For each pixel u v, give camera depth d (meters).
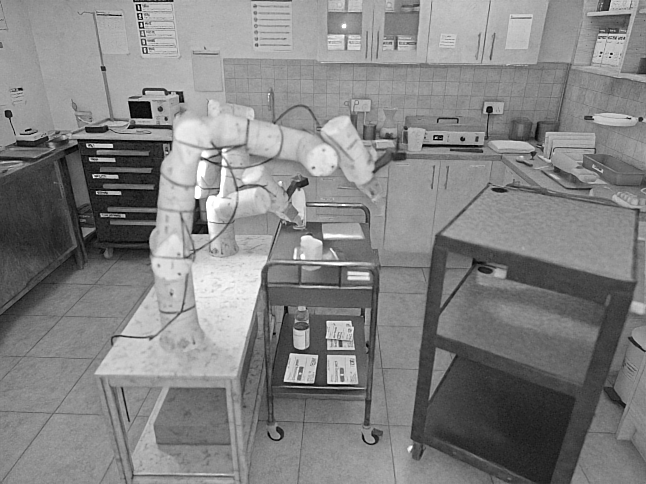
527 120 3.498
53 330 2.771
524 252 1.407
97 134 3.178
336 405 2.246
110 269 3.474
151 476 1.724
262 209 1.716
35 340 2.681
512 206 1.772
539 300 1.879
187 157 1.313
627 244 1.469
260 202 1.708
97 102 3.652
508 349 1.589
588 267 1.323
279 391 1.964
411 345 2.680
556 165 2.629
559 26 3.317
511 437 1.839
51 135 3.523
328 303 1.772
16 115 3.309
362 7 3.035
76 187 3.953
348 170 1.470
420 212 3.319
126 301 3.072
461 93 3.520
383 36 3.102
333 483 1.861
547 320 1.751
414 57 3.146
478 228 1.572
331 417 2.176
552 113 3.557
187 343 1.616
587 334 1.673
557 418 1.932
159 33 3.427
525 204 1.794
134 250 3.772
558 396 2.048
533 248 1.433
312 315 2.487
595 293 1.354
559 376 1.456
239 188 1.799
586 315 1.785
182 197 1.362
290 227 2.206
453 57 3.137
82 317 2.898
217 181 2.132
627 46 2.295
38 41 3.481
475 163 3.158
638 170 2.522
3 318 2.878
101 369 1.523
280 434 2.020
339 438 2.065
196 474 1.724
